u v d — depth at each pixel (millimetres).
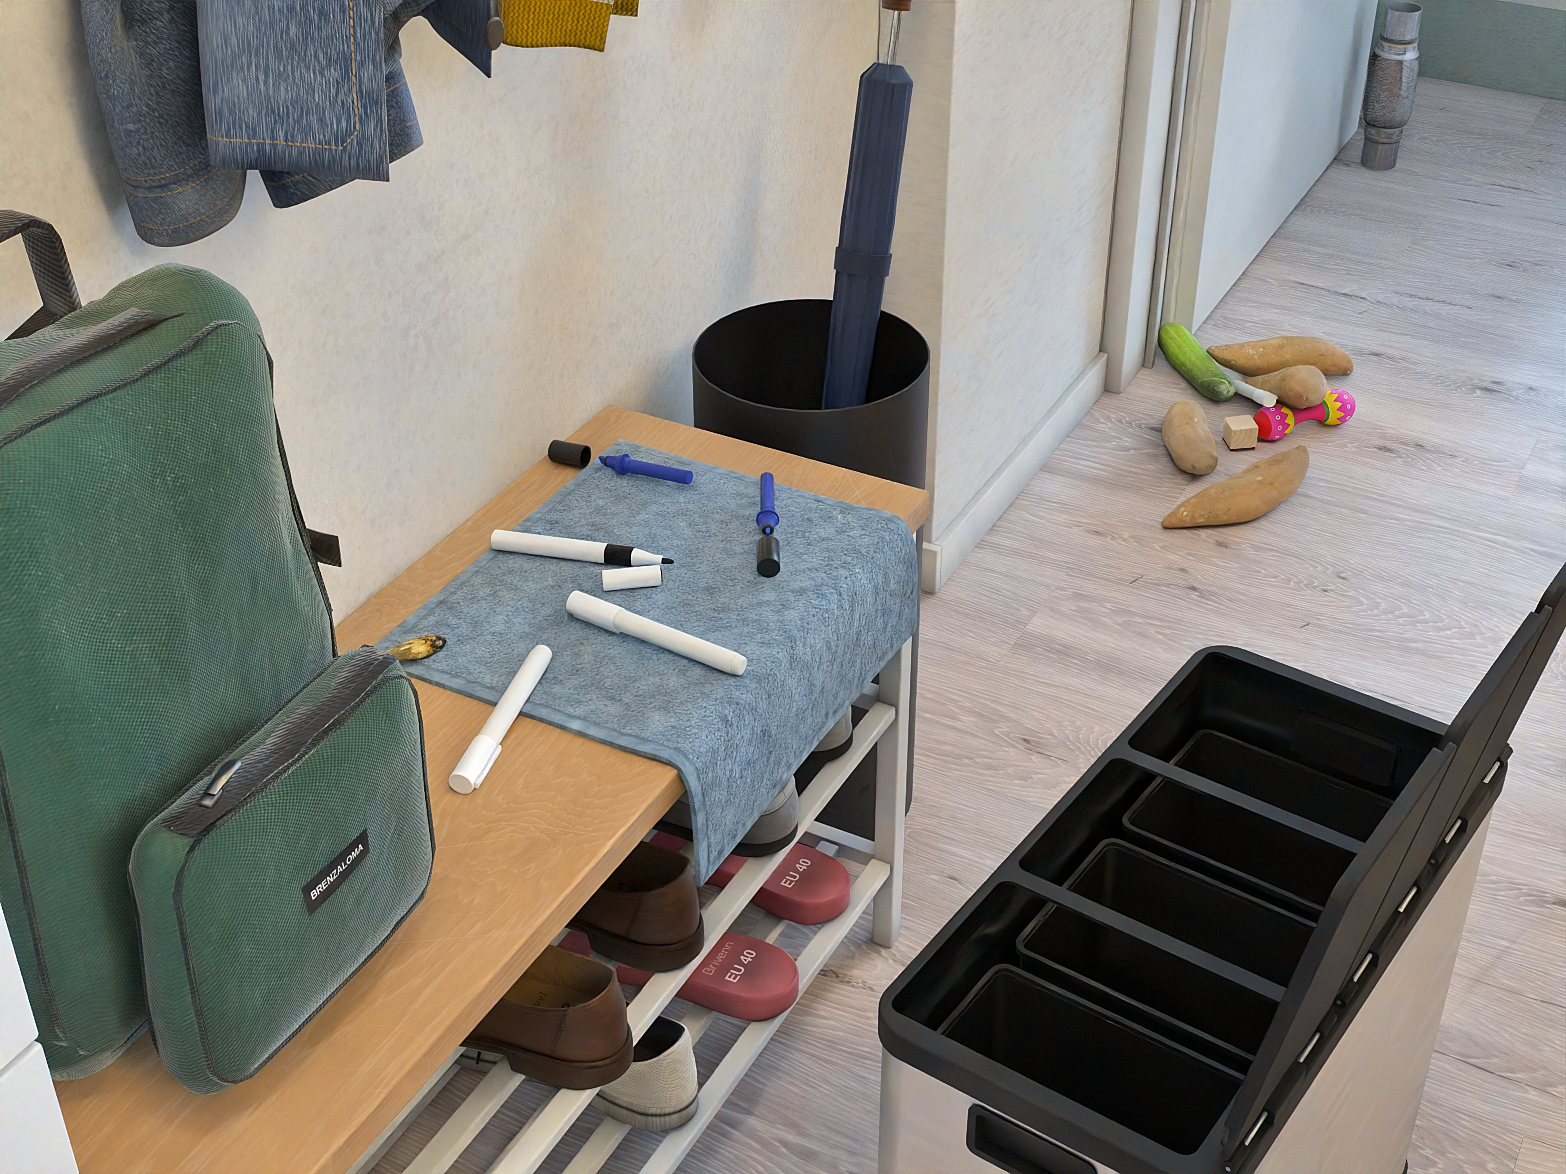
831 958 1823
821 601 1455
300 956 1049
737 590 1466
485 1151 1646
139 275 1022
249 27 1021
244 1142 1063
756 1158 1640
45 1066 836
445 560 1506
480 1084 1350
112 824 992
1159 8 2374
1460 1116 1674
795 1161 1637
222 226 1149
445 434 1509
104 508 951
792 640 1418
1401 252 3004
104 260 1160
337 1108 1081
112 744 981
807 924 1711
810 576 1478
